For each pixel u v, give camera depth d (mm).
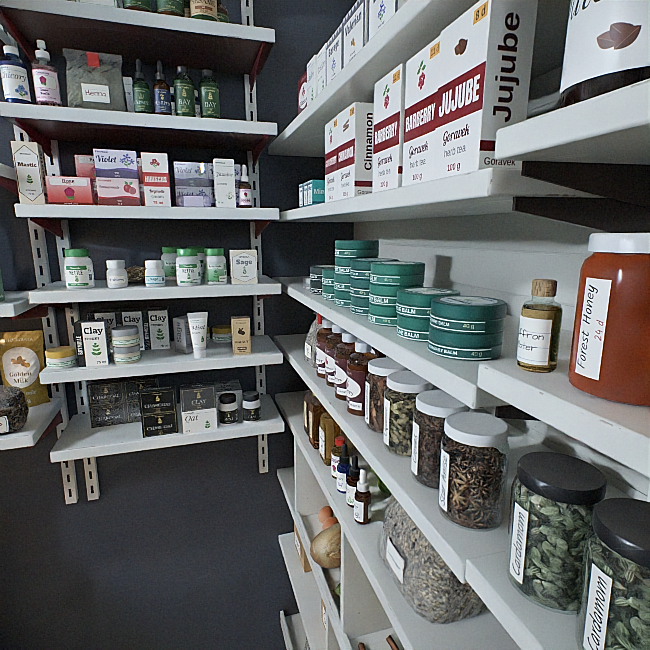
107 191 1093
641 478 599
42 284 1328
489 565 473
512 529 446
